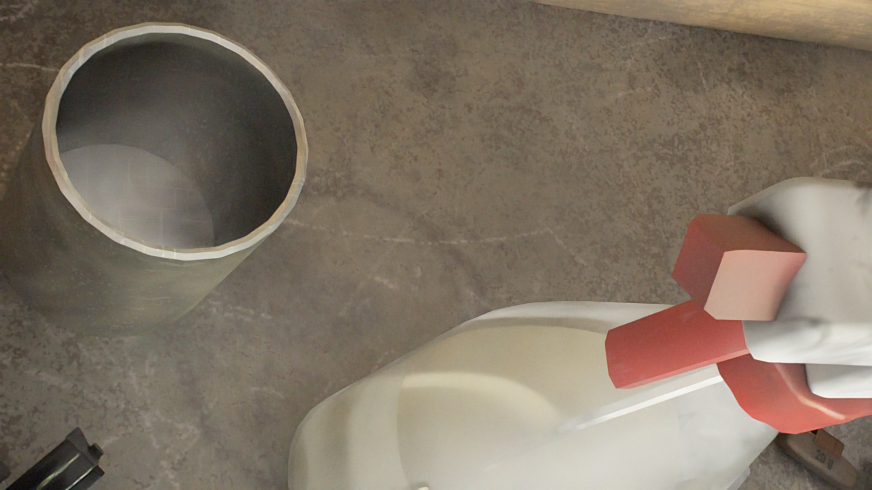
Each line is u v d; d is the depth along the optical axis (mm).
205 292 377
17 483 347
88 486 353
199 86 371
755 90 562
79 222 318
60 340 390
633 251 501
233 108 373
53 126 318
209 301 415
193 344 408
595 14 534
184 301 371
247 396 410
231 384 409
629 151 517
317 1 472
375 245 449
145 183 414
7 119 405
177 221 415
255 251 428
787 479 499
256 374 414
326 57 466
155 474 390
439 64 488
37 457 377
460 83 490
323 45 467
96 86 361
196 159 409
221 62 355
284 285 429
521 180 488
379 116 468
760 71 567
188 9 447
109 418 389
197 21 447
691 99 543
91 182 406
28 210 344
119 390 393
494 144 488
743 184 540
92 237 321
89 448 365
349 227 447
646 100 531
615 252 497
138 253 320
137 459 389
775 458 500
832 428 518
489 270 468
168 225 413
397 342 441
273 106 357
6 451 374
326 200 447
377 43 478
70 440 351
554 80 512
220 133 388
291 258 433
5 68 411
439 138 477
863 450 521
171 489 391
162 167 419
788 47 580
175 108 387
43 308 382
